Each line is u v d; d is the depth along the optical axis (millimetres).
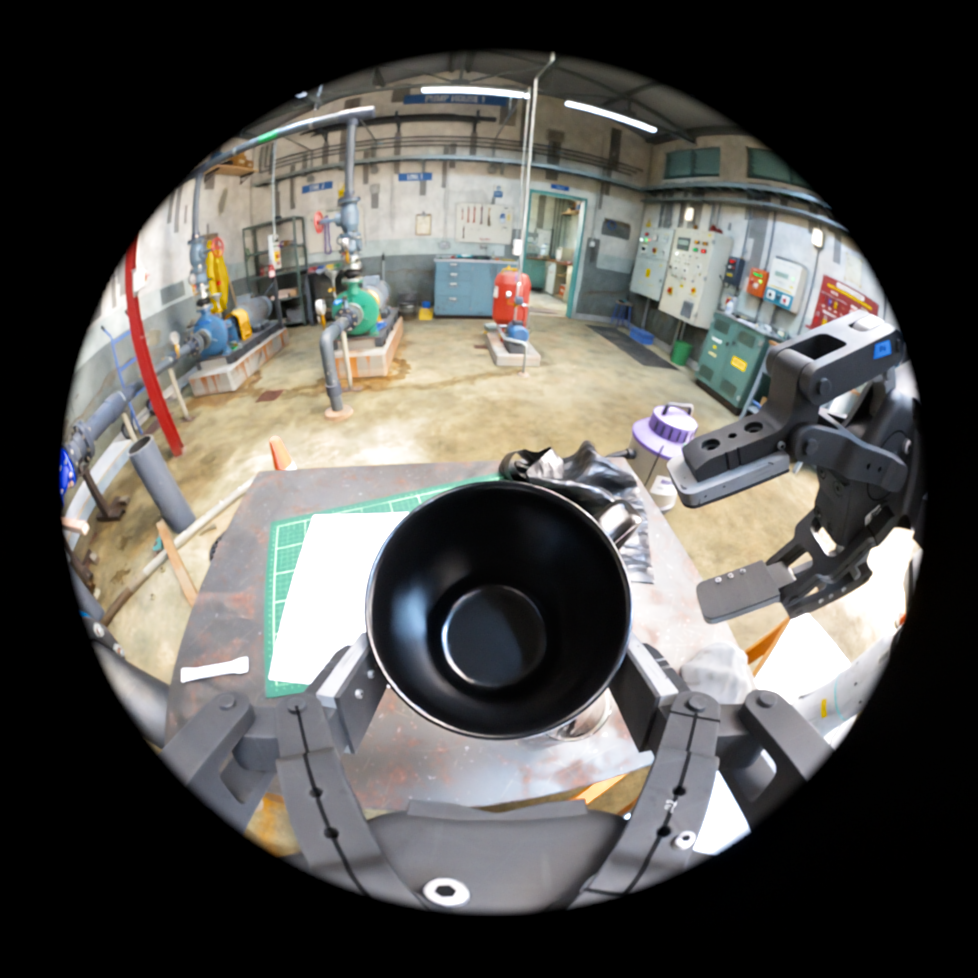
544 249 7215
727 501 1733
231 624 341
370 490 569
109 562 973
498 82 2441
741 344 2496
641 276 4251
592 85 2063
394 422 2134
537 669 165
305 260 3943
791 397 71
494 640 175
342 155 2985
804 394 66
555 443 2057
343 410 2158
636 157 3396
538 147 3320
